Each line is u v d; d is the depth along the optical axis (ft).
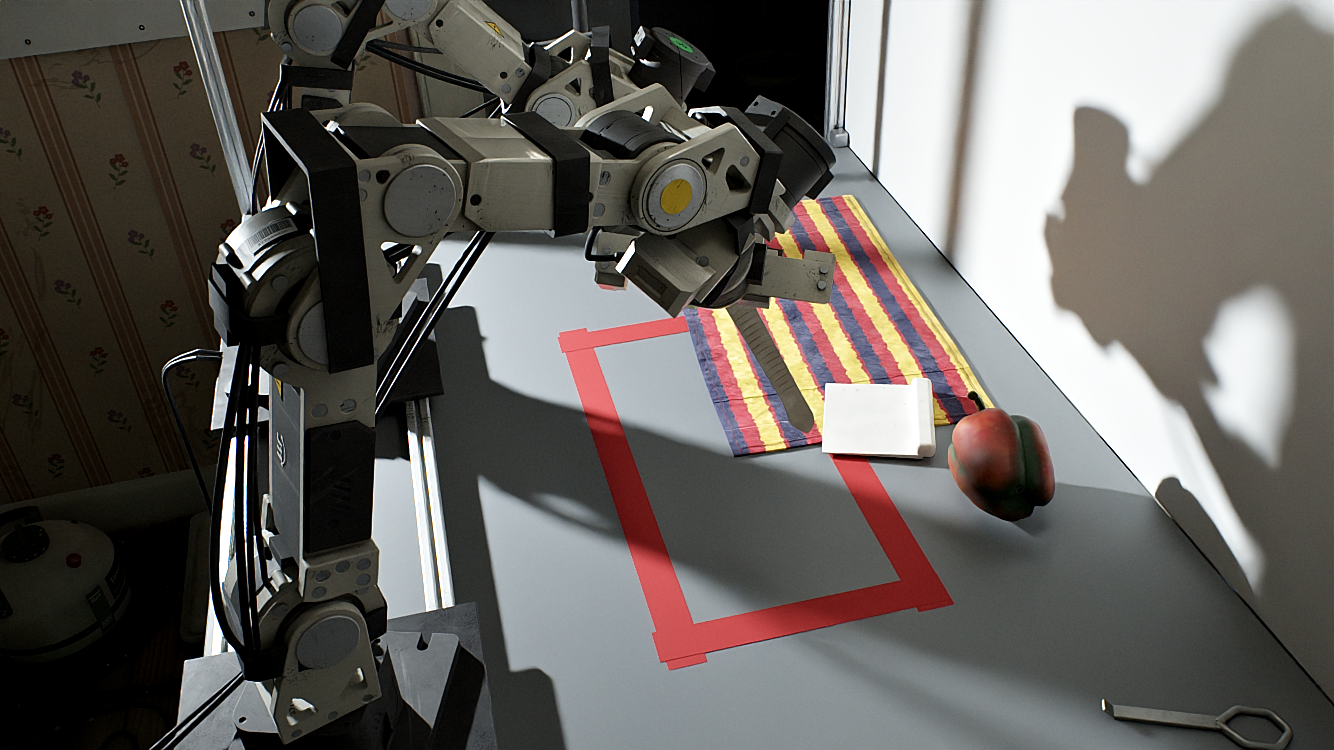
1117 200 3.063
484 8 3.250
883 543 3.043
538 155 1.974
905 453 3.292
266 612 2.116
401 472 3.357
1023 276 3.634
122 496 7.037
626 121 2.180
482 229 1.973
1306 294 2.447
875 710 2.624
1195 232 2.771
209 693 2.635
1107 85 3.018
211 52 4.180
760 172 2.203
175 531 7.114
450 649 2.669
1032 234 3.534
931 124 4.096
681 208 2.141
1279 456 2.618
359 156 1.870
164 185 6.087
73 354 6.487
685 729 2.606
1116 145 3.025
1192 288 2.819
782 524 3.117
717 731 2.598
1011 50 3.465
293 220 1.901
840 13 4.670
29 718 6.028
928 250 4.221
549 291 4.109
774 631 2.820
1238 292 2.657
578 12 4.312
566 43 3.398
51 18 5.311
